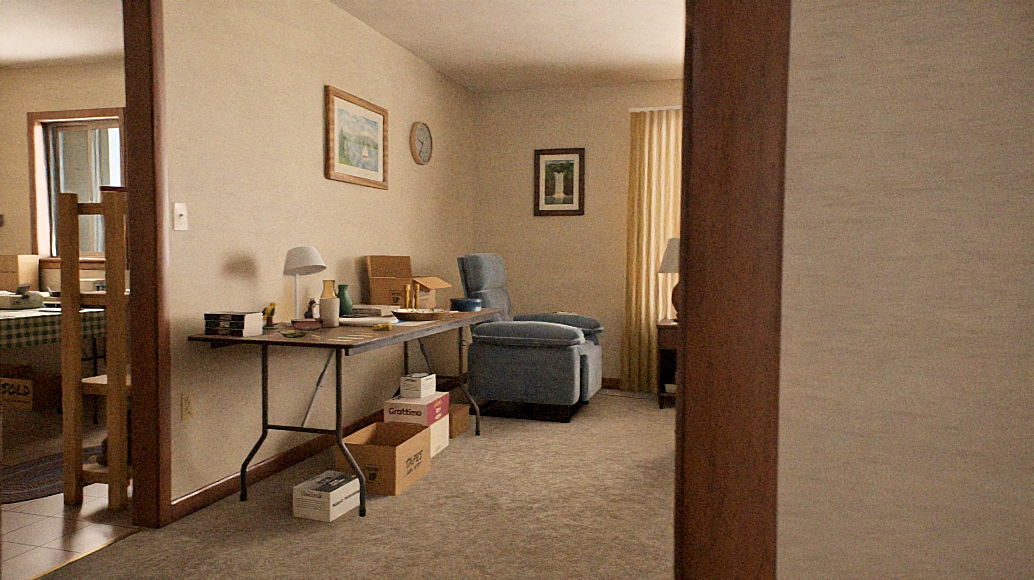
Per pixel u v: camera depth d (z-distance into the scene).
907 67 0.416
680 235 0.459
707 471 0.450
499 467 3.558
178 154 2.821
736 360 0.439
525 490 3.215
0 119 5.468
